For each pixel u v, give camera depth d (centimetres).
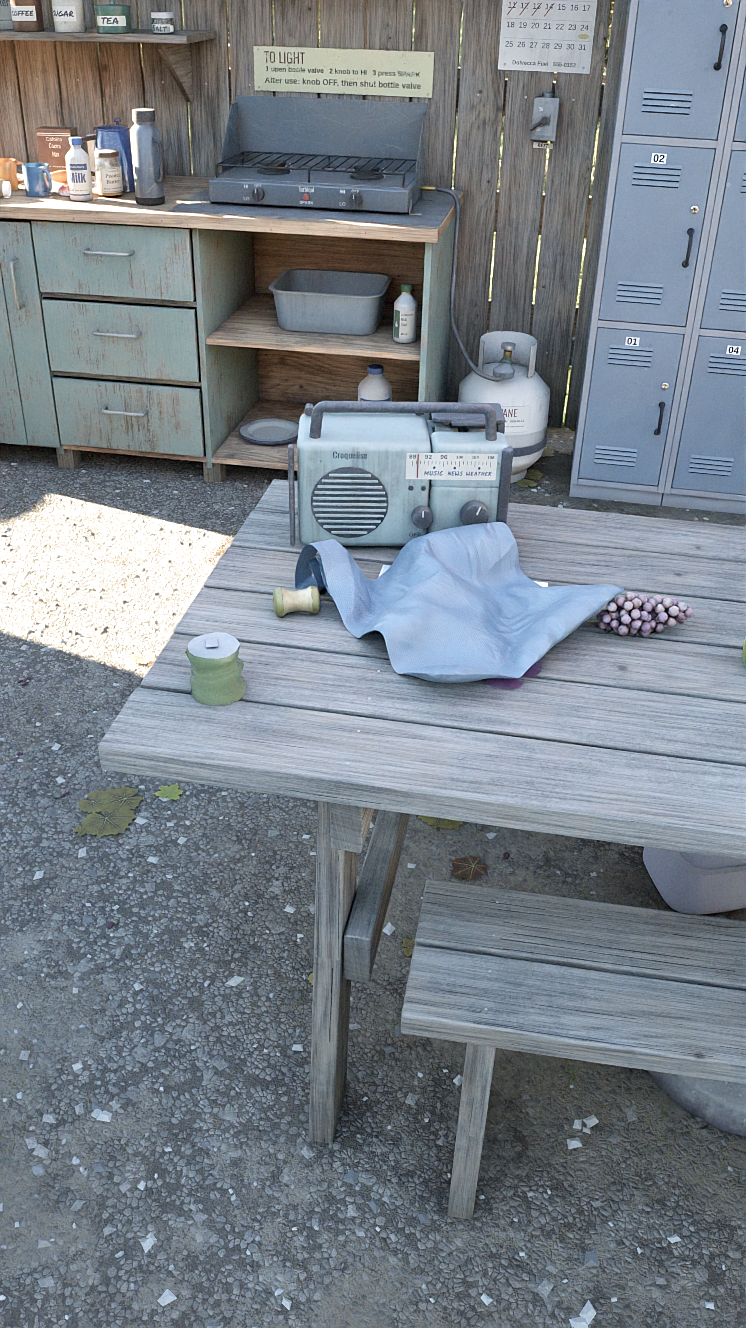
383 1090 168.9
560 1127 164.0
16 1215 150.2
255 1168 157.4
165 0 334.4
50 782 229.3
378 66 333.5
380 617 136.1
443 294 342.7
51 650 272.0
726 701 129.8
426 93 335.2
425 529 158.1
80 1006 181.0
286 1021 179.5
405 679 132.2
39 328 336.3
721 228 302.2
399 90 336.1
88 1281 142.8
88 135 343.1
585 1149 161.0
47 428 355.0
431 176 348.7
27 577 302.9
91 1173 155.9
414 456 151.4
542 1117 165.4
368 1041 176.6
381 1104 166.8
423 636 135.1
